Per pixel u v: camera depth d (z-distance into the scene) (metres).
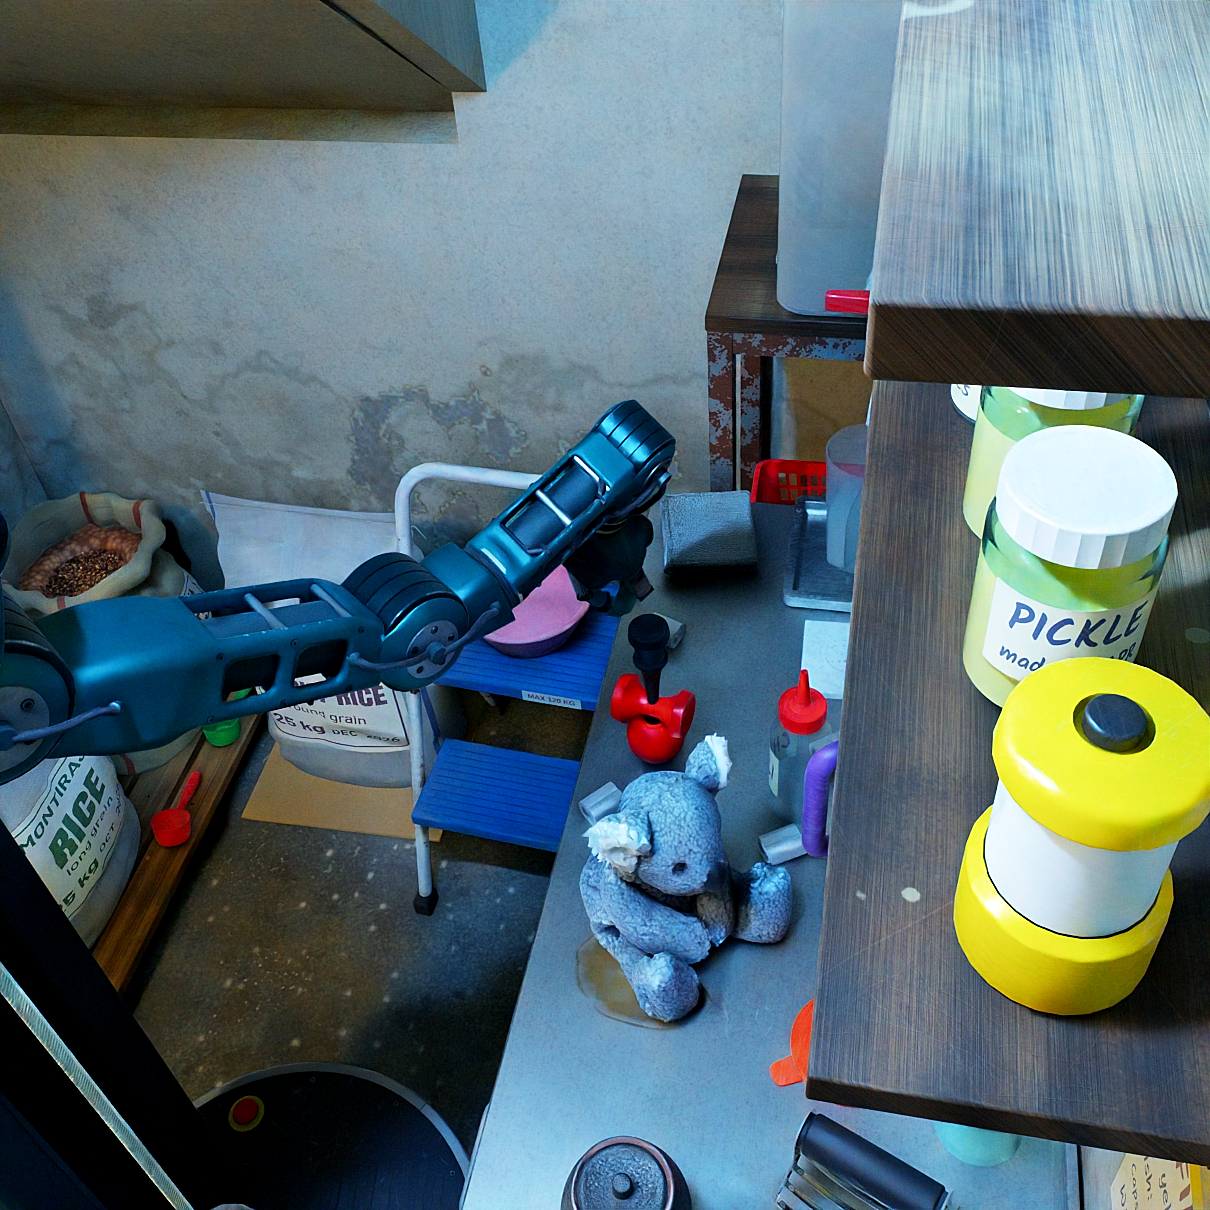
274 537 2.088
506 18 1.602
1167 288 0.252
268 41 1.469
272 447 2.204
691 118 1.642
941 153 0.299
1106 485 0.546
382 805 2.313
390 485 2.207
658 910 1.103
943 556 0.695
